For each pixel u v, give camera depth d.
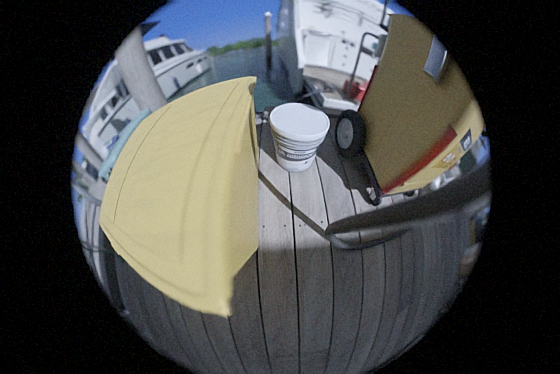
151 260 0.061
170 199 0.096
